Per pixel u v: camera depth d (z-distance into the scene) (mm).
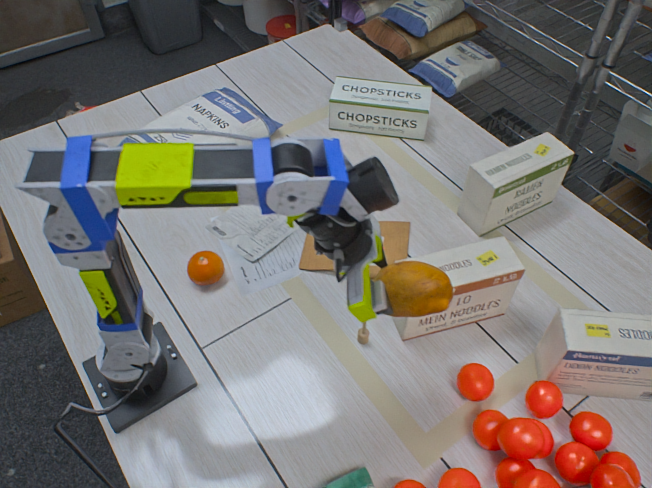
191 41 3060
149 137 1220
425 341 984
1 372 1827
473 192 1094
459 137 1338
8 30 2813
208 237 1134
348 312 1022
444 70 1782
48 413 1739
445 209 1187
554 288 1058
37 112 2687
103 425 886
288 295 1045
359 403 911
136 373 852
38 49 2938
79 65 2941
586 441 833
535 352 959
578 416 854
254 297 1041
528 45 1955
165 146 609
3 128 2609
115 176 579
